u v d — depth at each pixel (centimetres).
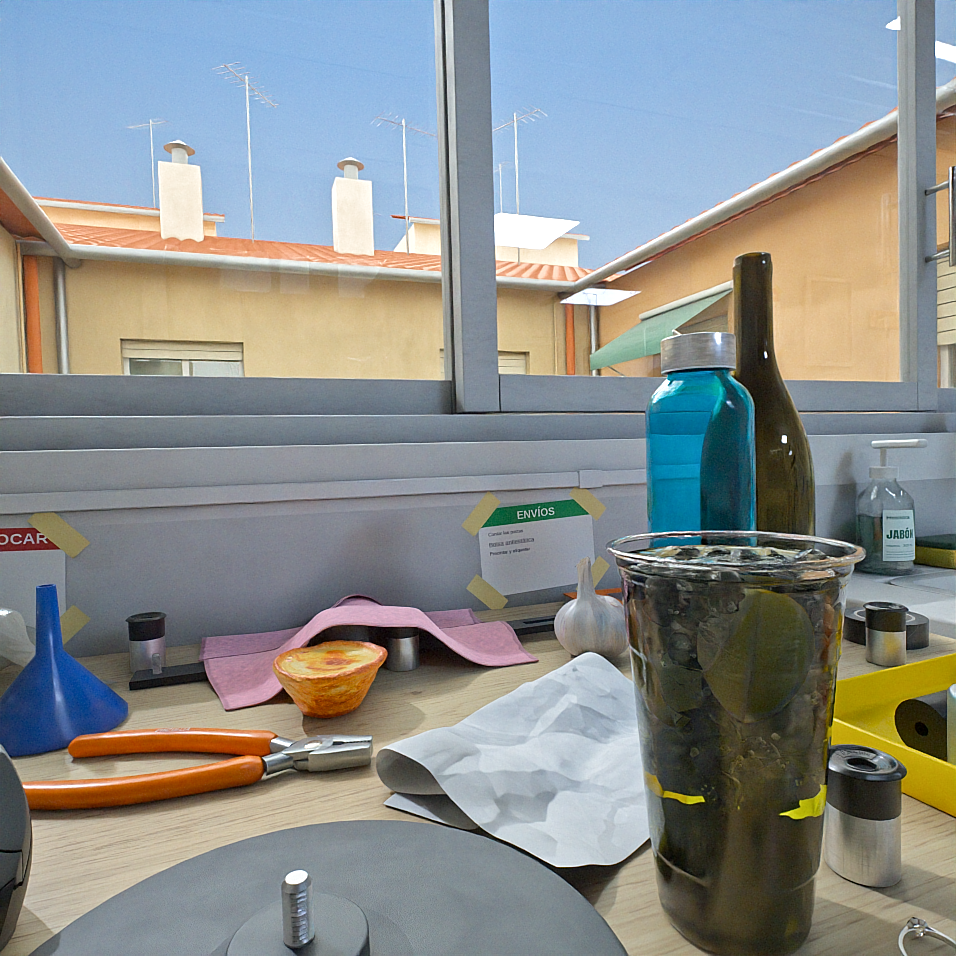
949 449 89.4
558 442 68.3
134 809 29.4
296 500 58.9
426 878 21.4
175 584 55.8
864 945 20.2
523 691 37.1
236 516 57.4
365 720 38.8
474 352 70.1
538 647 52.5
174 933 19.1
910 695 39.2
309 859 22.8
